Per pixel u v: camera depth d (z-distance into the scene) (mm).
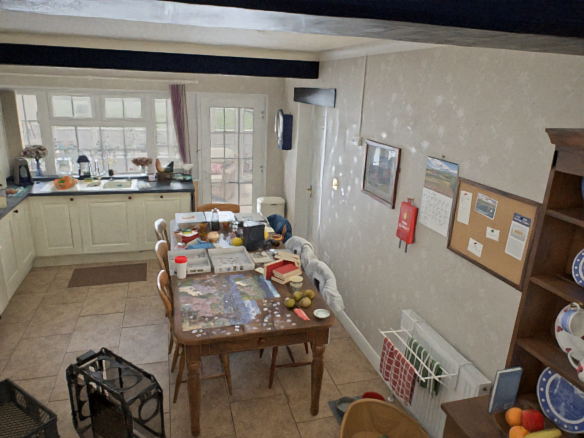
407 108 2785
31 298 4226
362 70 3385
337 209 4024
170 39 3470
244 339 2515
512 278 1978
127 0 441
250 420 2807
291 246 3797
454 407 1756
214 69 4050
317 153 5033
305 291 2959
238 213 4475
